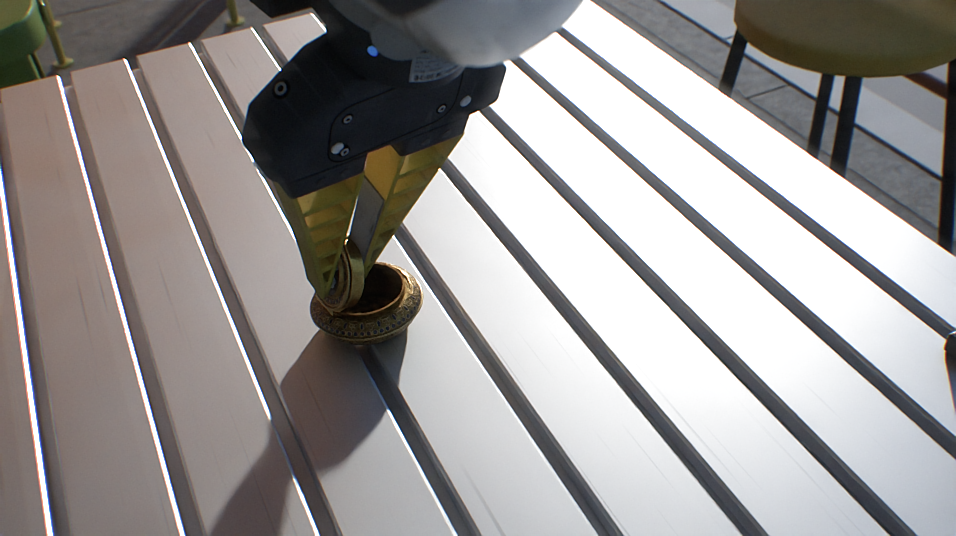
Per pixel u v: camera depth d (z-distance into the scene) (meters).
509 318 0.557
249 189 0.677
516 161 0.684
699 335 0.554
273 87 0.388
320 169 0.407
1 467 0.494
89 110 0.781
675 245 0.599
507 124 0.723
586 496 0.465
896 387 0.499
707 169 0.661
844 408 0.489
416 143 0.450
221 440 0.499
